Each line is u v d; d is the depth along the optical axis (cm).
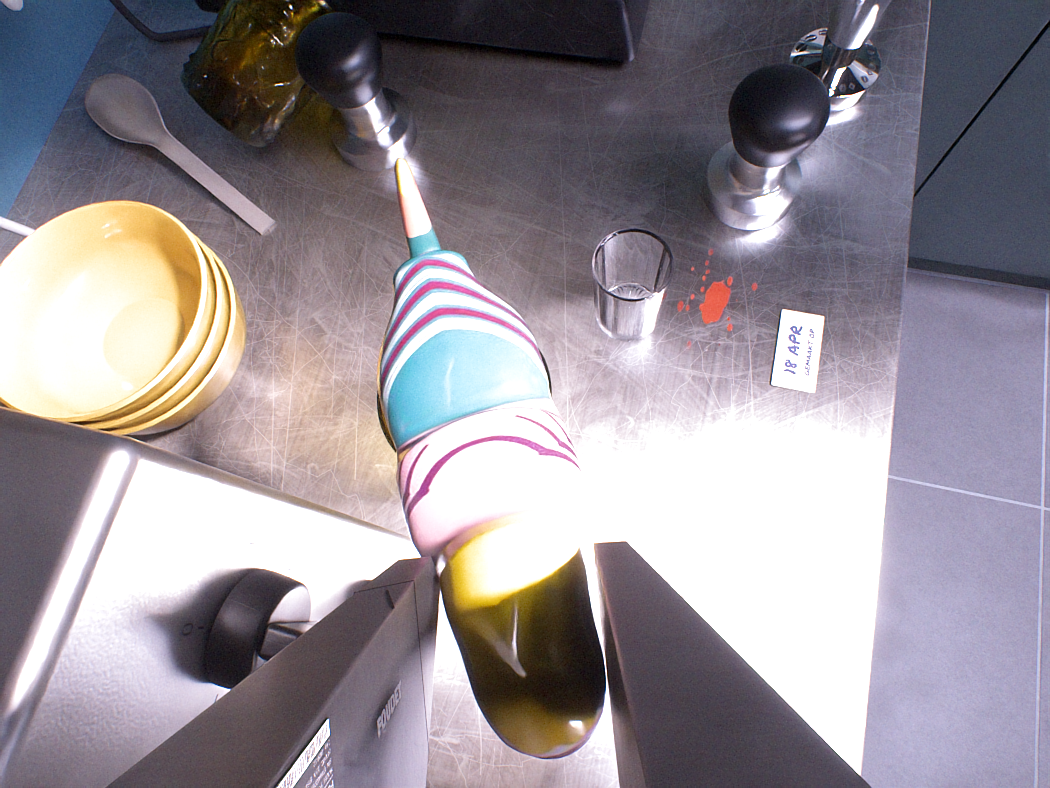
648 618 8.6
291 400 41.2
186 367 34.7
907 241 40.6
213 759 6.1
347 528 24.5
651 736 5.8
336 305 42.9
